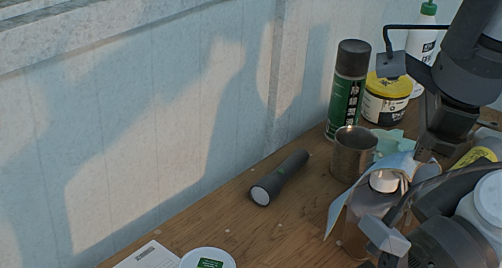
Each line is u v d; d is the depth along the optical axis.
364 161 1.073
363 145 1.132
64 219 0.884
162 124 0.962
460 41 0.651
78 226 0.913
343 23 1.268
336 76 1.140
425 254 0.565
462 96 0.705
